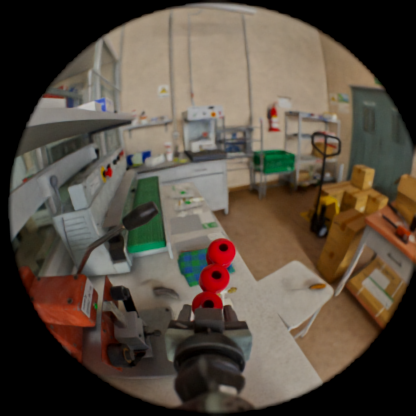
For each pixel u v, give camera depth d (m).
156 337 0.377
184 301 0.520
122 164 1.055
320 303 0.685
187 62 2.101
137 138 2.442
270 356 0.336
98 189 0.576
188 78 2.240
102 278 0.584
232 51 2.161
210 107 1.963
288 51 2.317
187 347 0.106
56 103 0.156
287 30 2.050
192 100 2.363
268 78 2.536
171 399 0.228
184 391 0.069
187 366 0.090
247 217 2.543
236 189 3.325
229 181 3.220
